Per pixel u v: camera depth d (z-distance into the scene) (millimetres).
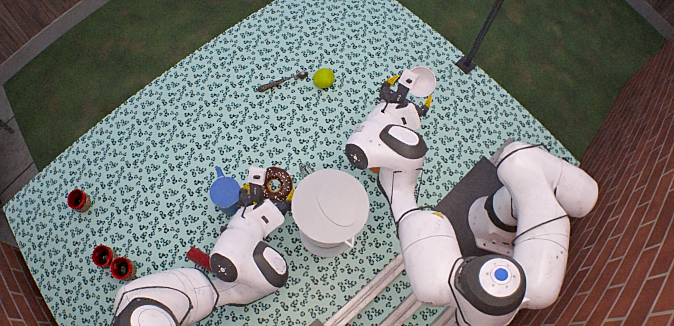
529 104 2260
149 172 1173
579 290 950
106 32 2391
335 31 1403
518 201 752
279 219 897
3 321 835
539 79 2341
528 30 2507
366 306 1045
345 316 997
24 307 993
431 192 1177
